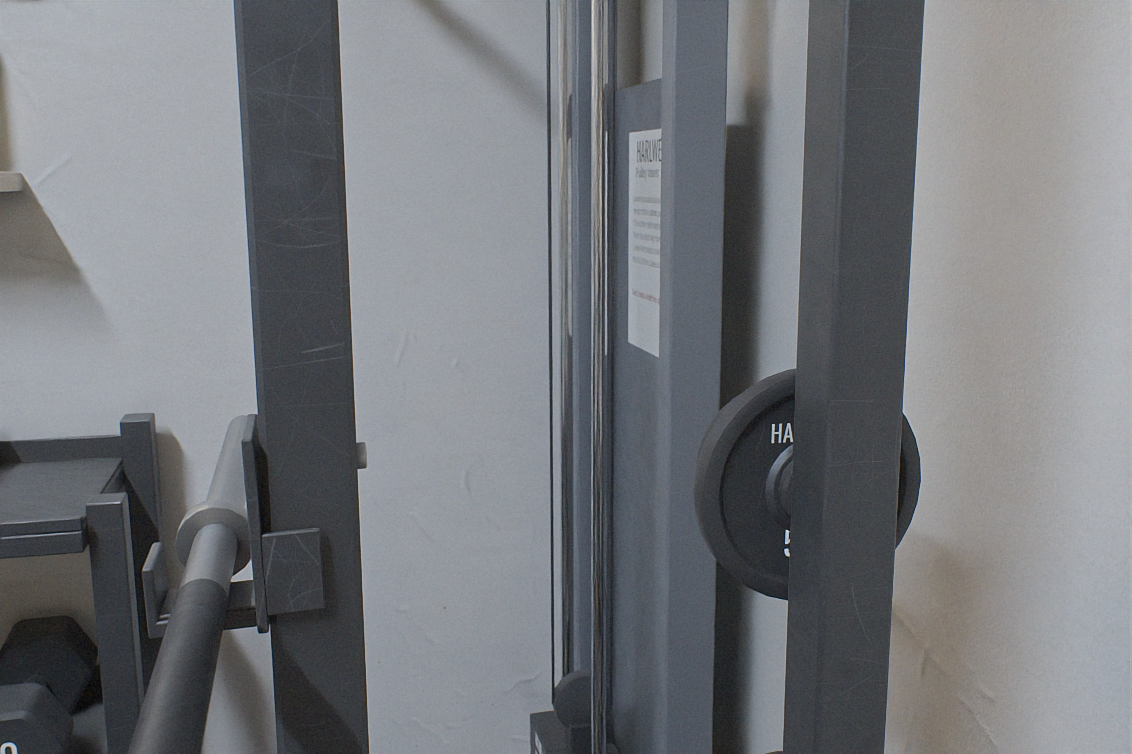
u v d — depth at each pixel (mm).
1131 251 673
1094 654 723
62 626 1478
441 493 1672
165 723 404
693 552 1199
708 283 1147
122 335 1519
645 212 1377
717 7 1096
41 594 1556
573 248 1544
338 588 585
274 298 550
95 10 1438
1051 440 755
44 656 1435
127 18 1449
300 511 572
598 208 1238
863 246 623
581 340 1552
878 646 675
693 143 1115
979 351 832
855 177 614
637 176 1403
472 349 1643
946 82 857
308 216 546
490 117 1588
